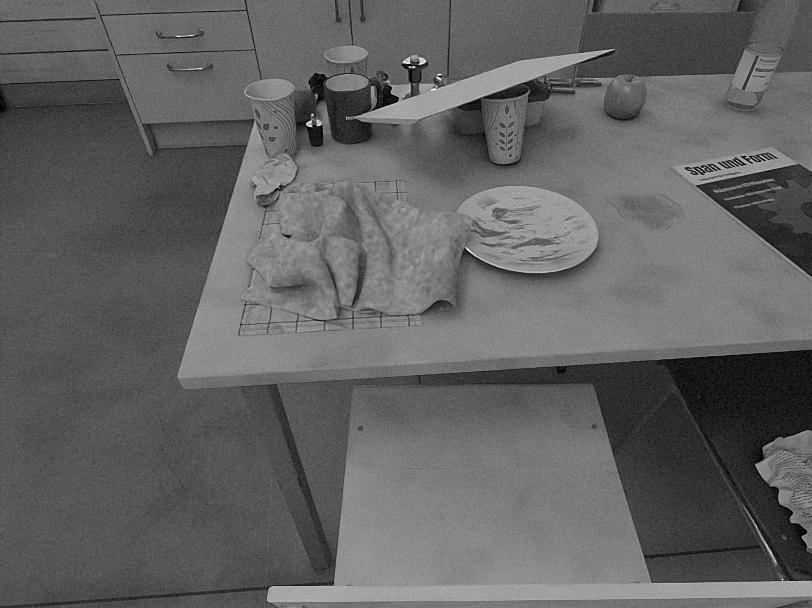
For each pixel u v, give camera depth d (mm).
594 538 736
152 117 2251
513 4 2045
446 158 900
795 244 726
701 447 1332
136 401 1438
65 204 2105
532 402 895
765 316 635
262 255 684
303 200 708
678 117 1005
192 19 1998
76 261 1856
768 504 768
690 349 609
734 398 901
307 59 2133
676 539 1172
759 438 848
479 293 666
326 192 723
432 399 900
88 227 1996
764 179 843
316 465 1303
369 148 925
